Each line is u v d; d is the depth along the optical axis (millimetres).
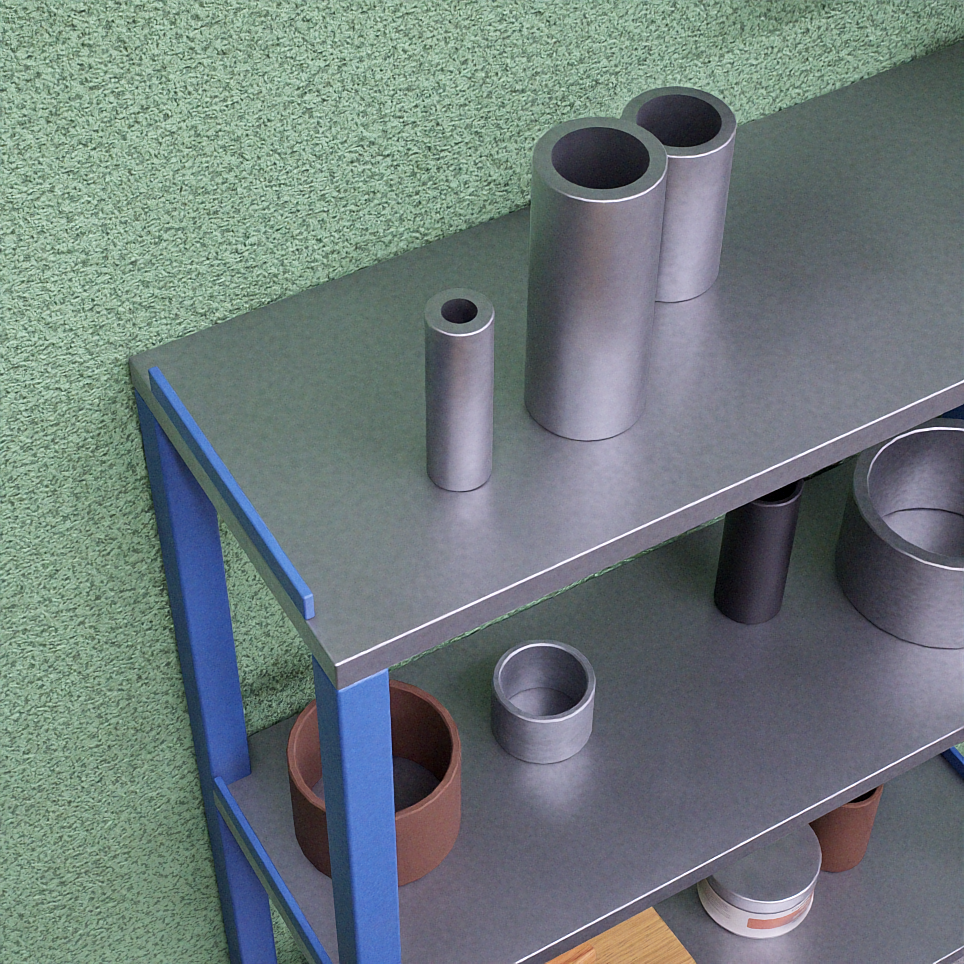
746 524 945
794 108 852
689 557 1025
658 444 720
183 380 740
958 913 1184
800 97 859
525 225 800
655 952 1115
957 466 1022
